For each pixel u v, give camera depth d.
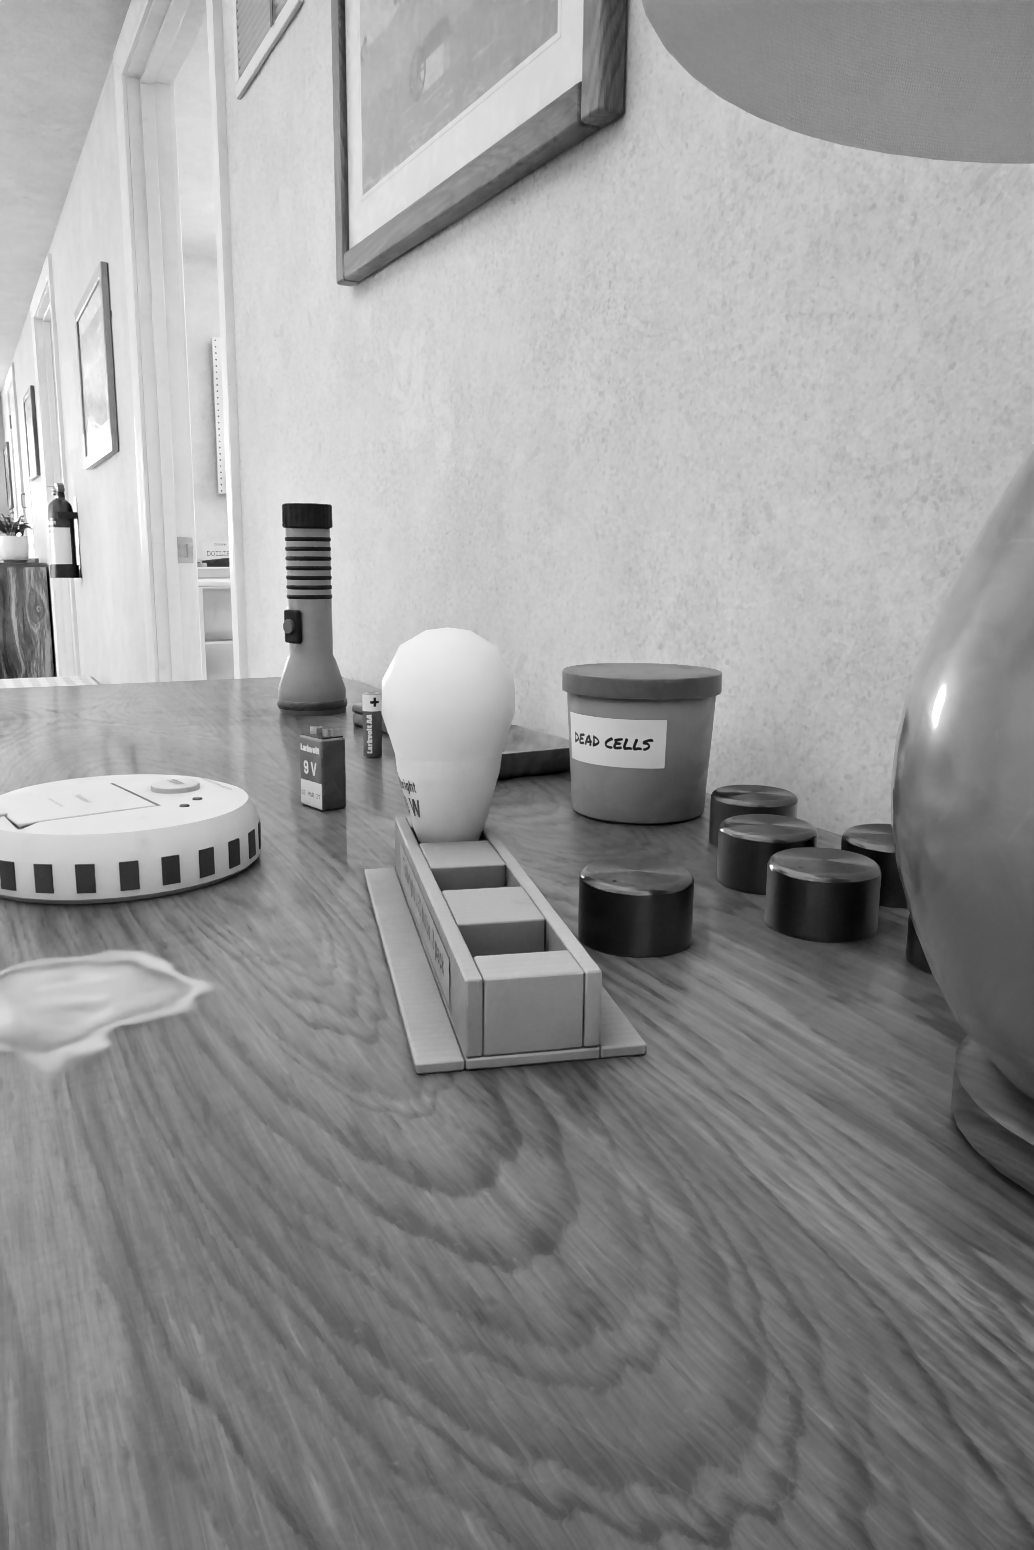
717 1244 0.247
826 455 0.629
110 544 3.431
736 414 0.697
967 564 0.268
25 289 5.016
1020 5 0.356
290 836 0.601
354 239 1.243
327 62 1.318
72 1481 0.182
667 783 0.628
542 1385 0.204
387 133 1.132
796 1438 0.193
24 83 2.813
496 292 0.976
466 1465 0.186
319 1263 0.239
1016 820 0.230
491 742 0.470
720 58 0.318
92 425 3.476
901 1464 0.187
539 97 0.854
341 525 1.411
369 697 0.827
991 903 0.240
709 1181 0.272
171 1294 0.229
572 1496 0.180
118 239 2.814
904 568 0.584
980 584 0.254
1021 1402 0.201
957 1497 0.181
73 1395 0.201
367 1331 0.218
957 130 0.371
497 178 0.914
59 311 4.205
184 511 2.758
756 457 0.683
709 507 0.729
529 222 0.913
